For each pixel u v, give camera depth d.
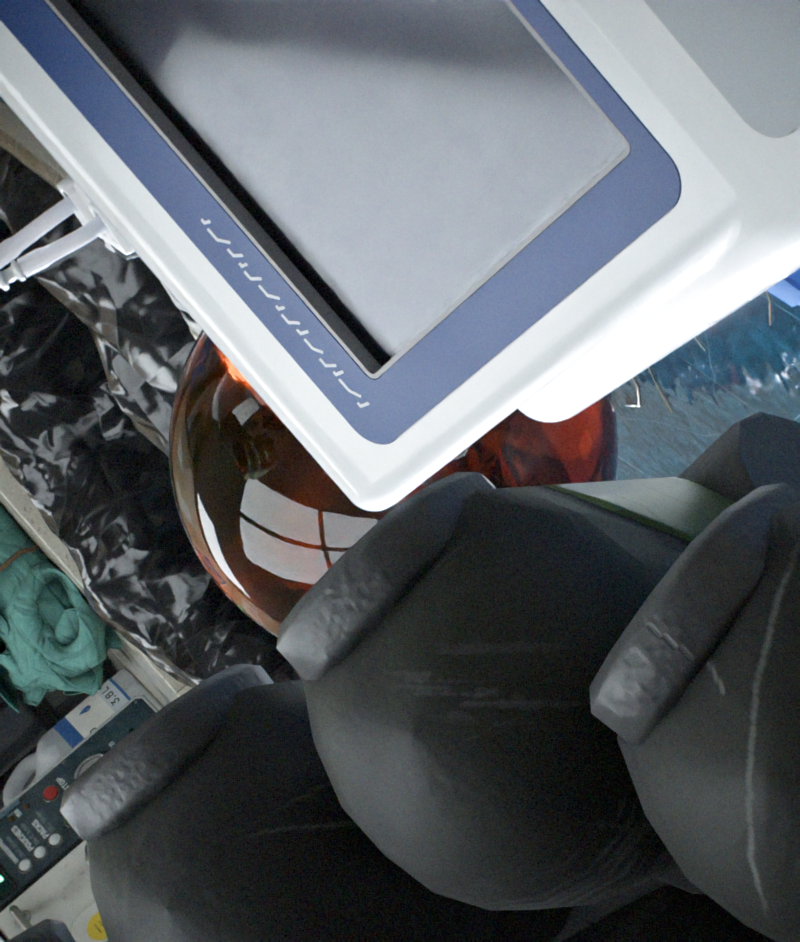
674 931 0.088
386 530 0.063
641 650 0.053
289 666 1.424
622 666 0.054
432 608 0.062
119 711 2.660
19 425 1.493
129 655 2.649
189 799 0.074
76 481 1.501
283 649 0.066
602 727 0.061
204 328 0.304
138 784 0.075
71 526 1.503
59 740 2.829
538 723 0.061
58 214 0.969
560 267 0.255
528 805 0.061
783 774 0.050
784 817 0.050
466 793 0.061
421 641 0.062
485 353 0.271
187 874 0.073
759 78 0.220
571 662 0.061
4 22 0.289
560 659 0.061
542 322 0.262
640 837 0.063
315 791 0.073
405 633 0.063
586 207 0.248
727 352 0.368
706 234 0.241
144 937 0.074
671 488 0.074
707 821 0.052
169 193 0.289
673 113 0.233
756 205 0.233
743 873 0.052
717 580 0.052
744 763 0.051
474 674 0.061
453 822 0.062
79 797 0.076
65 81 0.288
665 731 0.054
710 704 0.052
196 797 0.074
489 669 0.061
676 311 0.263
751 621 0.052
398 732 0.062
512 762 0.061
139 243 0.300
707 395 0.390
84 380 1.485
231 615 1.477
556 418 0.317
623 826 0.062
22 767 2.893
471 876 0.063
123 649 2.659
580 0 0.232
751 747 0.051
